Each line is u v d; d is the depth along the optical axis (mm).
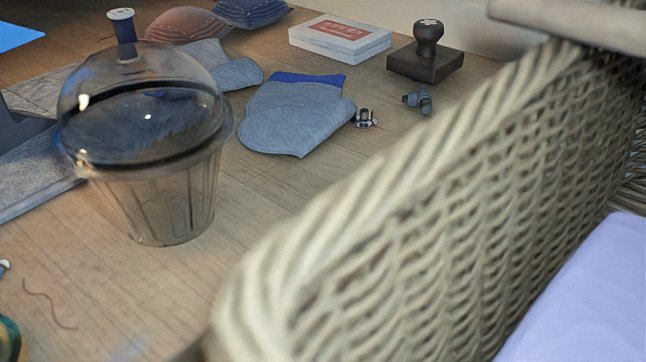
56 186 363
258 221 334
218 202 351
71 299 285
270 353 95
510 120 191
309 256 117
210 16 568
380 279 461
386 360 182
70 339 264
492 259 232
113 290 290
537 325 193
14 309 280
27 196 354
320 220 127
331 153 397
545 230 271
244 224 332
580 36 195
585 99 267
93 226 334
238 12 604
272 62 538
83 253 314
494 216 219
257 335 97
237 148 406
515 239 254
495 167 198
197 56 520
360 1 629
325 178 370
